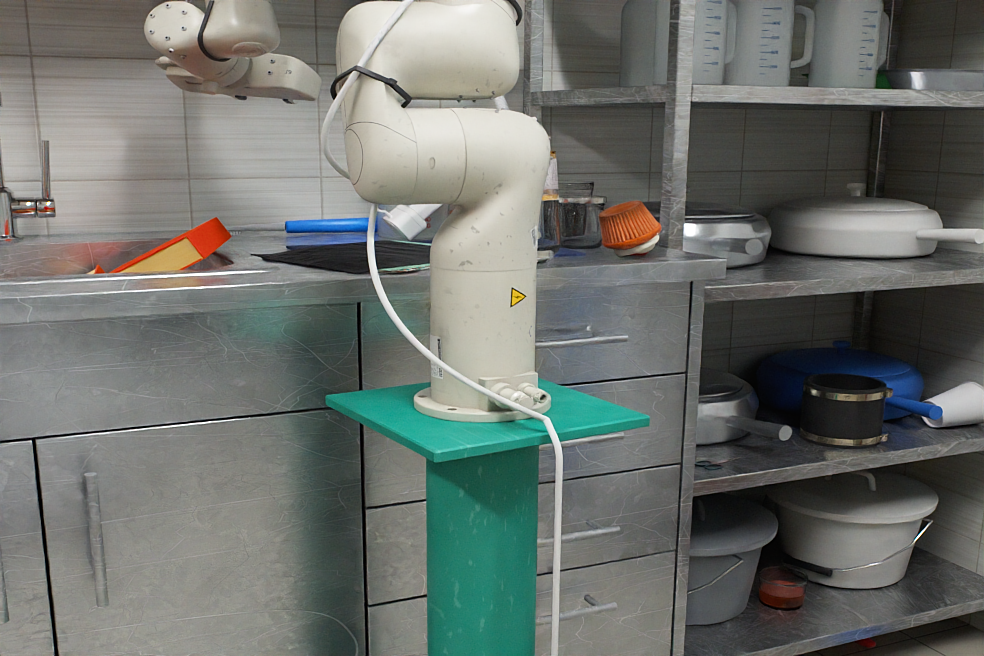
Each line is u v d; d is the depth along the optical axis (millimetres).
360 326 1221
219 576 1220
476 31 927
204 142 1642
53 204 1495
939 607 1919
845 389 1879
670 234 1492
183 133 1627
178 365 1144
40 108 1539
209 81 1377
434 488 1016
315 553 1262
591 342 1299
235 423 1185
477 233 940
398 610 1327
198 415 1166
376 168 895
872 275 1666
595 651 1470
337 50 937
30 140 1543
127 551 1169
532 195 944
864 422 1773
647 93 1505
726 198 2062
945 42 2032
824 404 1781
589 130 1907
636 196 1979
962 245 2046
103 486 1142
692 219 1701
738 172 2059
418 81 926
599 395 1374
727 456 1739
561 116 1878
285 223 1612
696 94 1457
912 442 1823
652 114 1952
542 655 1435
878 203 1887
